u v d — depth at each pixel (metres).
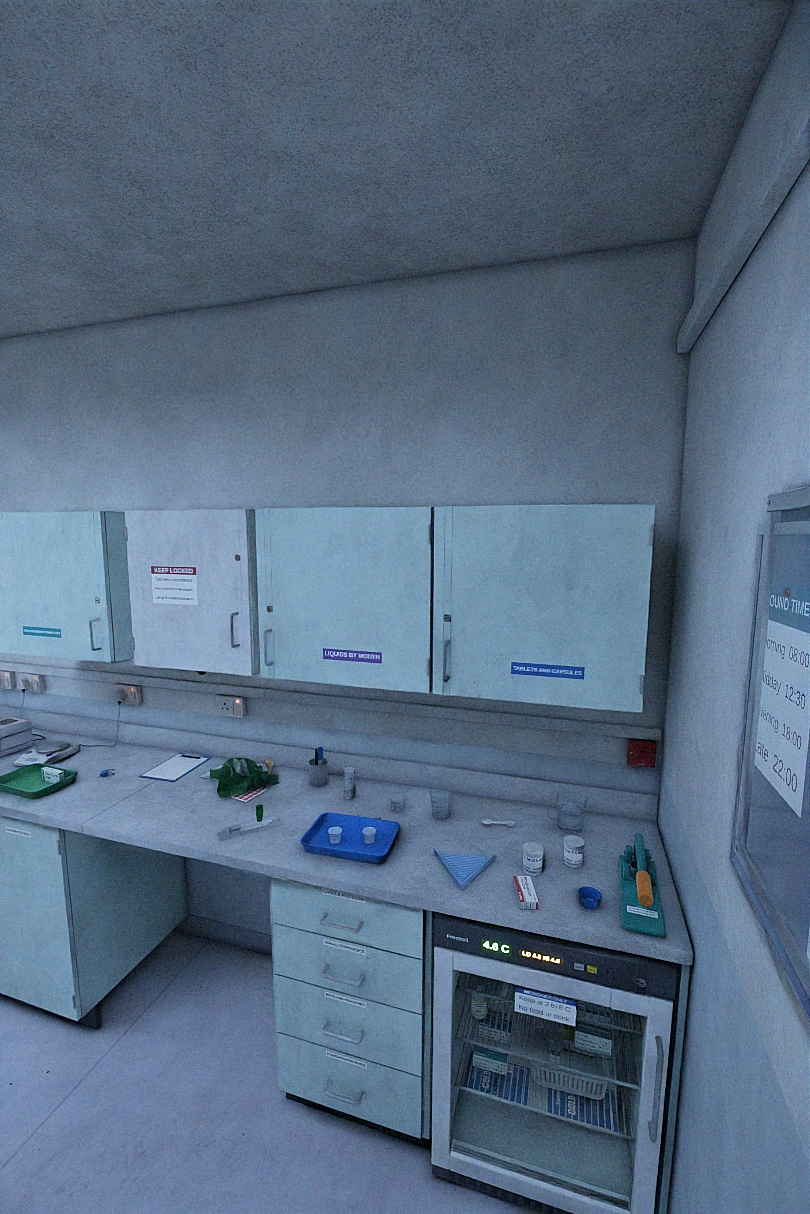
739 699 0.974
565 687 1.467
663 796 1.660
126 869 2.048
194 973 2.200
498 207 1.383
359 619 1.626
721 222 1.241
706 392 1.329
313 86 1.007
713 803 1.109
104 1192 1.449
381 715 1.997
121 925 2.034
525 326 1.679
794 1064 0.678
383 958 1.447
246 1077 1.773
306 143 1.157
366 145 1.163
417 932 1.405
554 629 1.457
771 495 0.798
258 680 2.140
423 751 1.965
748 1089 0.829
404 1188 1.467
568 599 1.436
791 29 0.837
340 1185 1.473
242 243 1.559
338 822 1.703
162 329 2.070
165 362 2.085
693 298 1.528
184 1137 1.590
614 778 1.772
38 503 2.370
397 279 1.778
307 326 1.893
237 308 1.964
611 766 1.770
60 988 1.864
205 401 2.053
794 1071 0.677
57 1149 1.551
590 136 1.131
